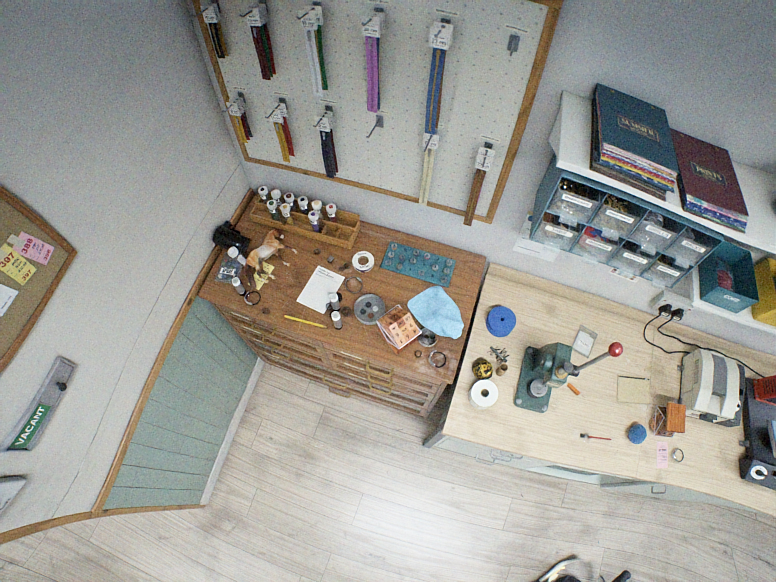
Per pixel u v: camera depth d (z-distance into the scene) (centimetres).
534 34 69.2
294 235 149.0
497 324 139.3
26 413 73.1
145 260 108.3
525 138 96.3
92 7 63.6
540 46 70.8
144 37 77.6
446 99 92.1
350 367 157.4
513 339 141.2
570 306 147.1
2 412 68.7
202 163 121.9
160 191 106.2
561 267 136.9
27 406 73.7
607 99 70.9
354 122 108.2
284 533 181.1
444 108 94.7
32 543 169.9
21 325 68.1
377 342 131.1
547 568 171.1
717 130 69.9
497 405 130.7
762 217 65.9
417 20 75.4
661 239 85.9
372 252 146.0
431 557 176.8
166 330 127.6
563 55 72.5
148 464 127.9
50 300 75.1
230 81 106.0
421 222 142.3
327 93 101.5
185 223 123.2
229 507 185.7
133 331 109.8
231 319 158.5
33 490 79.8
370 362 141.7
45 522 85.3
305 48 89.8
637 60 65.8
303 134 118.5
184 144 109.6
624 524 179.3
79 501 94.5
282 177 144.8
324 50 89.1
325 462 199.7
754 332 123.0
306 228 149.4
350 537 181.6
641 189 66.9
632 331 142.3
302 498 190.4
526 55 74.3
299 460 199.7
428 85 84.5
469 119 95.1
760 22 53.4
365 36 77.6
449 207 126.7
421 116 99.3
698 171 67.8
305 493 191.7
